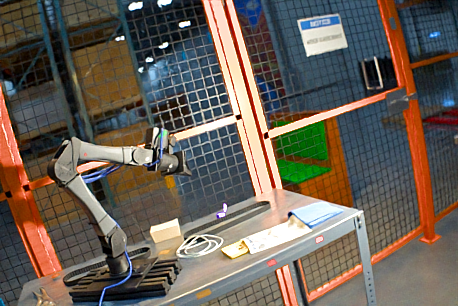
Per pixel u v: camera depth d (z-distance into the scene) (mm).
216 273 1087
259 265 1089
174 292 1034
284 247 1134
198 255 1239
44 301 1113
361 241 1231
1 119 1456
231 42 1834
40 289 1239
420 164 2421
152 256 1343
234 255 1152
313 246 1158
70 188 1008
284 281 2059
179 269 1151
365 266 1249
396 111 2297
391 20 2230
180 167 1302
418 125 2377
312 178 3439
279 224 1325
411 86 2332
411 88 2333
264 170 1948
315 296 2153
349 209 1269
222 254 1208
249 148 1924
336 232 1189
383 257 2348
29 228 1525
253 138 1913
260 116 1934
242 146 1919
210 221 1558
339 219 1215
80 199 1029
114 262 1092
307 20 2004
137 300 1035
